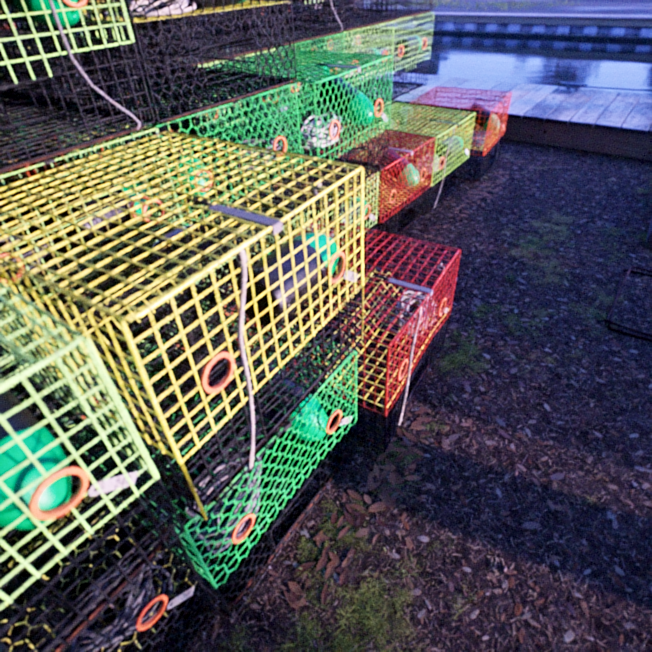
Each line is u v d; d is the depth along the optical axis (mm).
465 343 1998
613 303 2142
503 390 1775
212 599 1219
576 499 1412
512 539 1324
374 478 1498
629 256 2502
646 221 2810
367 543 1332
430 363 1844
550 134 3919
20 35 977
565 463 1513
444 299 1677
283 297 849
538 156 3769
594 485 1447
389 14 3222
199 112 1357
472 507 1406
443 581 1243
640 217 2854
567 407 1697
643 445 1555
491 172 3536
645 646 1110
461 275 2421
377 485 1475
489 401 1735
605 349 1933
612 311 2114
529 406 1708
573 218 2880
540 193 3195
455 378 1836
